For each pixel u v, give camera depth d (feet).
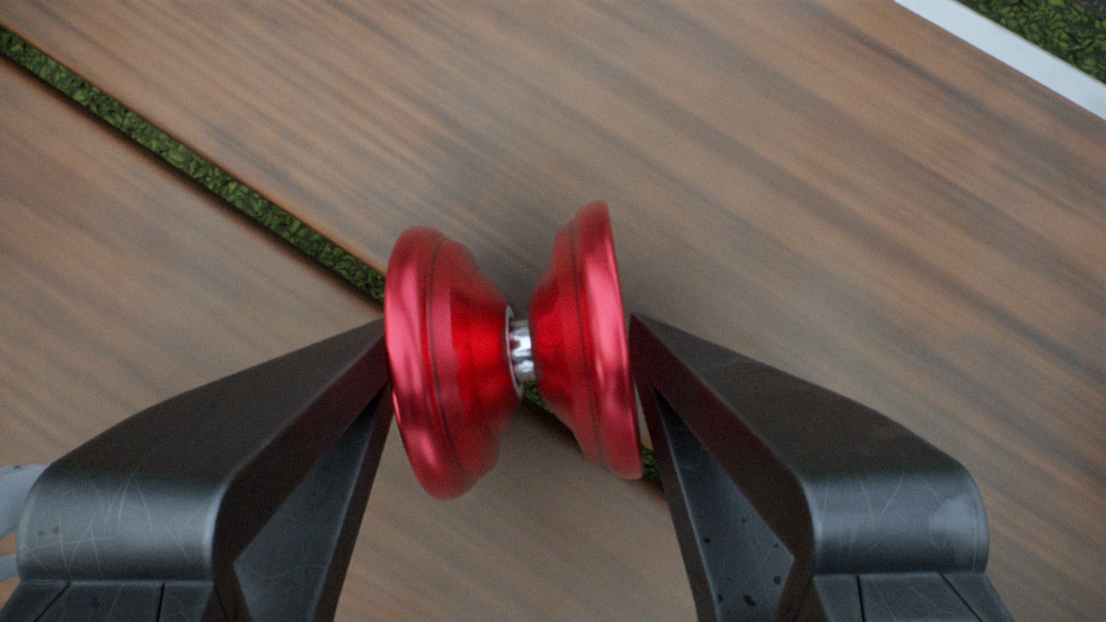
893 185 0.553
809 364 0.548
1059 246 0.540
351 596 0.560
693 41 0.574
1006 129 0.549
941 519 0.239
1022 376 0.535
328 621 0.345
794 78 0.566
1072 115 0.546
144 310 0.592
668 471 0.403
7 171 0.612
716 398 0.321
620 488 0.550
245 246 0.589
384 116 0.590
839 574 0.239
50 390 0.593
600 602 0.545
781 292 0.554
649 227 0.566
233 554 0.239
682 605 0.540
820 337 0.549
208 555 0.224
